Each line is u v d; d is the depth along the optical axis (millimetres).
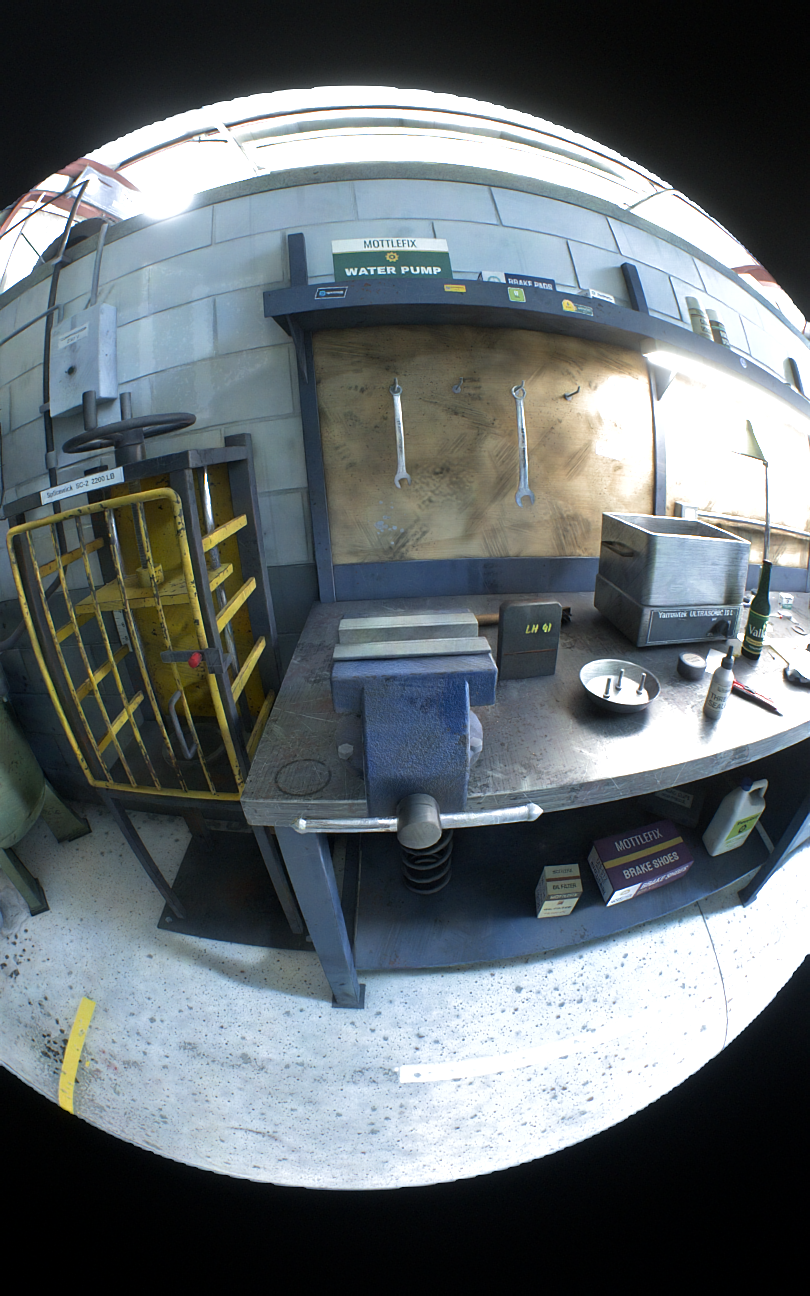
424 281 647
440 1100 565
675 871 868
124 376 977
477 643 427
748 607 937
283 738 661
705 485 964
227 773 1005
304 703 748
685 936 828
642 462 971
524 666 747
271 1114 529
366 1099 596
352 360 935
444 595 1167
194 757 1064
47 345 858
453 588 1157
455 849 1213
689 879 871
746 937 659
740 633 803
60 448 1063
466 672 391
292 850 596
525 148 1273
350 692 405
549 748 577
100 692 1421
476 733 595
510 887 1049
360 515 1100
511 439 991
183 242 785
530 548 1105
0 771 1077
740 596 716
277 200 727
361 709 409
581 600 1078
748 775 1071
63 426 1034
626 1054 509
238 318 914
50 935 1007
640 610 764
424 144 1601
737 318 666
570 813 1262
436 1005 886
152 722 1219
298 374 944
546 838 1189
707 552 688
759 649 671
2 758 1098
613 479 1003
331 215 758
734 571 695
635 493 1010
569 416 947
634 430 936
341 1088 637
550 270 784
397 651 425
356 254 642
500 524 1086
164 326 916
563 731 607
